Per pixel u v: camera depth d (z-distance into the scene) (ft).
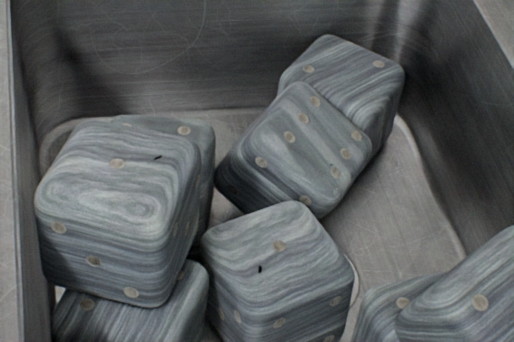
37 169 2.768
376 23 2.976
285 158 2.499
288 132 2.531
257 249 2.310
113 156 2.084
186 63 2.940
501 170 2.542
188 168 2.092
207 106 3.064
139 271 2.052
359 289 2.633
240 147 2.559
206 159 2.523
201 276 2.258
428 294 1.944
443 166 2.876
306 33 2.953
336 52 2.868
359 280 2.655
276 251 2.309
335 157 2.571
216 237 2.333
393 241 2.766
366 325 2.273
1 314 1.796
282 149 2.499
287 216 2.391
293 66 2.808
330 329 2.391
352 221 2.807
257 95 3.074
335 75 2.789
